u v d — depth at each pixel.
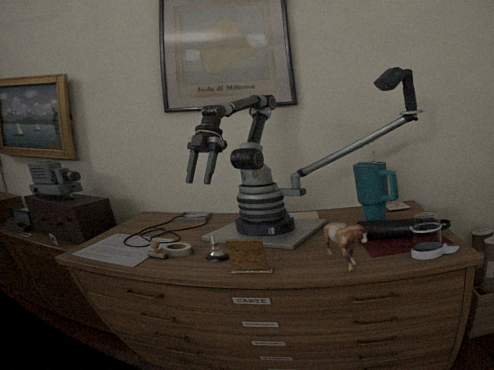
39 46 1.564
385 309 0.724
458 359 0.793
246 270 0.783
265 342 0.686
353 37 1.603
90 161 1.472
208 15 1.591
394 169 1.505
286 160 1.504
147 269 0.750
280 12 1.600
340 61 1.583
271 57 1.567
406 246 0.913
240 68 1.557
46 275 0.915
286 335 0.701
